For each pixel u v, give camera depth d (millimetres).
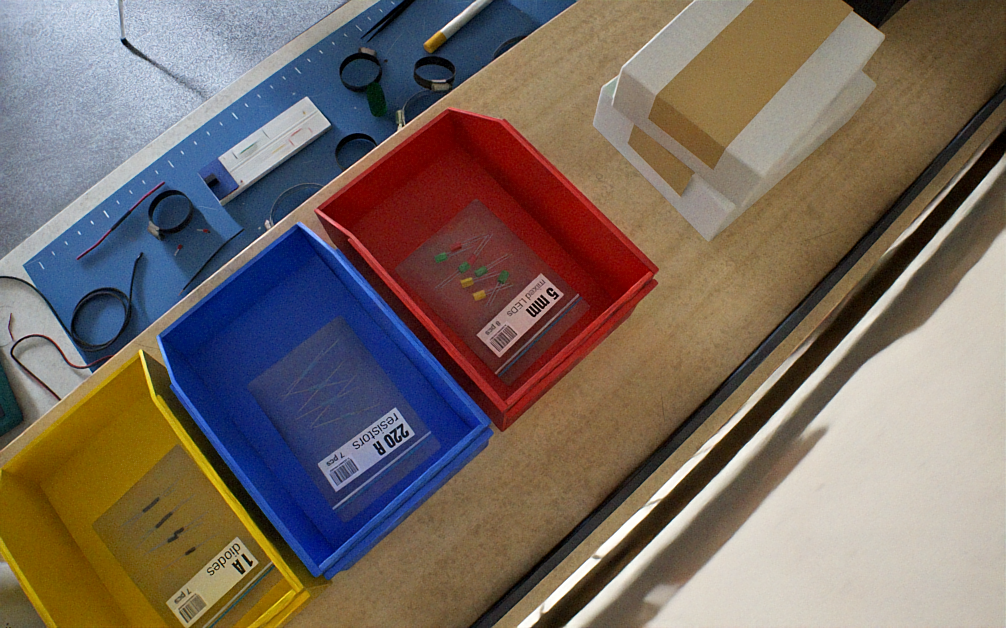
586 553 508
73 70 1977
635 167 477
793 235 467
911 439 246
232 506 334
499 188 467
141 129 1917
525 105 492
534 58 504
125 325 813
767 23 417
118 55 1994
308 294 442
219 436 350
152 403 419
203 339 427
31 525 359
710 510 438
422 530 405
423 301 443
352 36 946
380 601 392
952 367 272
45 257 840
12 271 835
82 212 861
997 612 126
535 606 496
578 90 497
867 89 452
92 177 1869
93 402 392
